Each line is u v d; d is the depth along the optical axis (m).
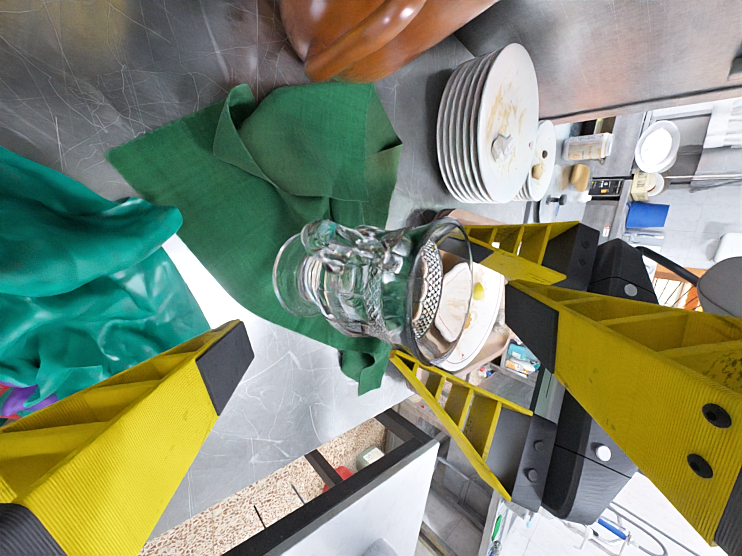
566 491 0.108
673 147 2.192
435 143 0.424
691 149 2.434
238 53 0.226
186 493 0.275
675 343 0.059
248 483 0.323
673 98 0.509
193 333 0.235
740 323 0.051
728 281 0.136
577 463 0.109
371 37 0.152
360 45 0.158
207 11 0.207
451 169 0.413
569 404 0.125
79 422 0.062
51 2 0.158
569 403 0.125
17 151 0.162
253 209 0.260
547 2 0.340
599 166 2.448
